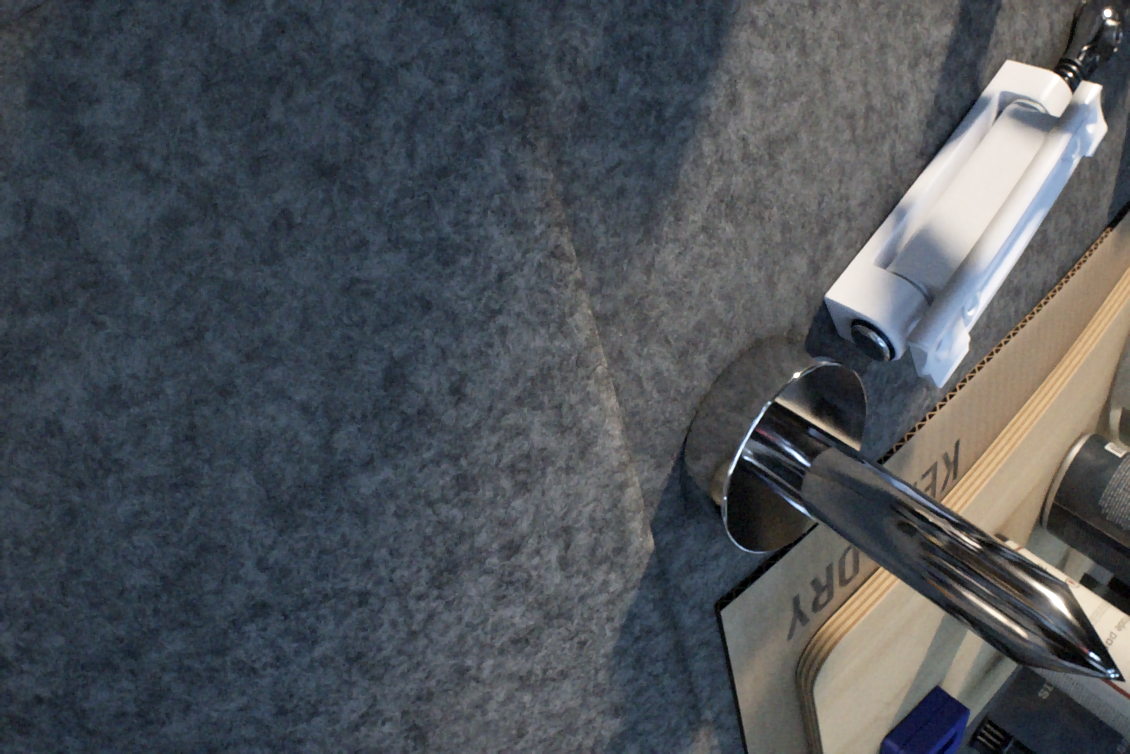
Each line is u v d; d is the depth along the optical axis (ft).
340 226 0.538
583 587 0.808
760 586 0.995
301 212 0.519
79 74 0.407
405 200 0.556
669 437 0.816
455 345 0.623
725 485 0.786
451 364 0.627
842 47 0.745
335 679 0.682
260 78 0.470
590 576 0.807
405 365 0.606
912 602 1.209
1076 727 1.419
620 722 0.946
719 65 0.675
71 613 0.525
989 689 1.780
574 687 0.867
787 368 0.791
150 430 0.515
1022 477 1.296
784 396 0.779
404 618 0.696
